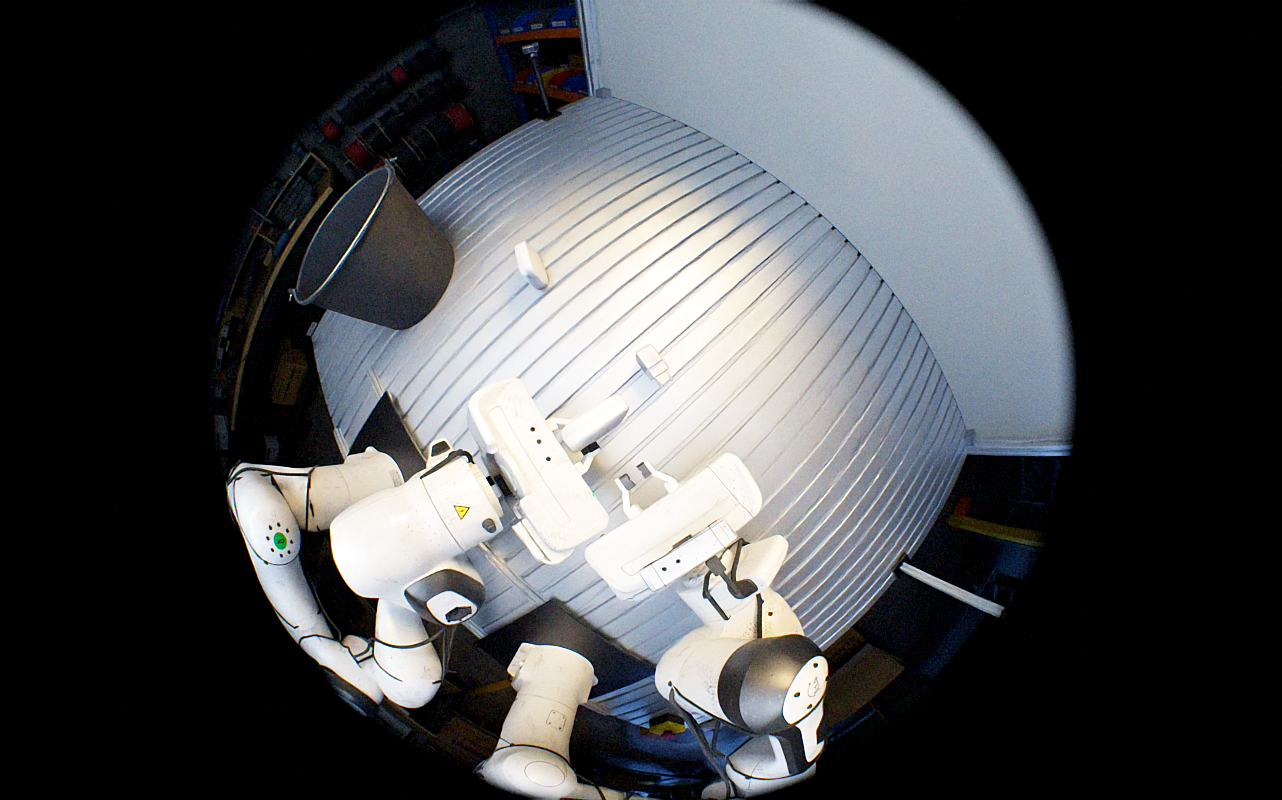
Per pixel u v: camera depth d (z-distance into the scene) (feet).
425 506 0.567
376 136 1.906
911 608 3.425
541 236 1.642
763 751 0.256
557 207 1.671
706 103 1.434
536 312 1.579
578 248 1.627
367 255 0.843
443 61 1.544
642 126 1.794
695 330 1.565
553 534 0.796
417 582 0.501
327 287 0.735
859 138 0.869
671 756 2.818
